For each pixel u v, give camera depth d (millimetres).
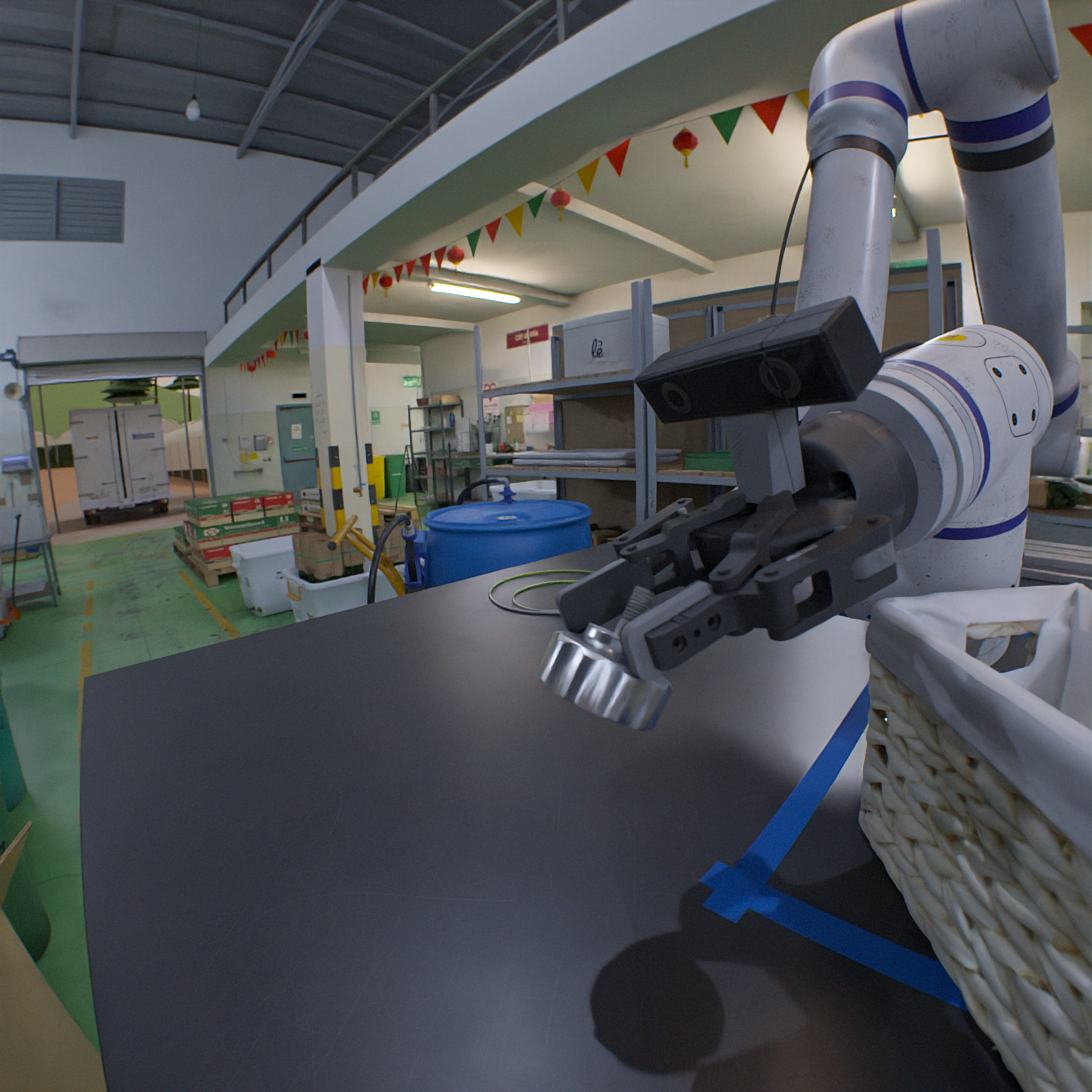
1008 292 528
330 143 8809
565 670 198
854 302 162
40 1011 531
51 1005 559
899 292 1758
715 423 2416
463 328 7860
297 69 6577
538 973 203
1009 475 261
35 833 1274
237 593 4145
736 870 256
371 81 7243
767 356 185
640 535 268
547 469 2466
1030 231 452
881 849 240
